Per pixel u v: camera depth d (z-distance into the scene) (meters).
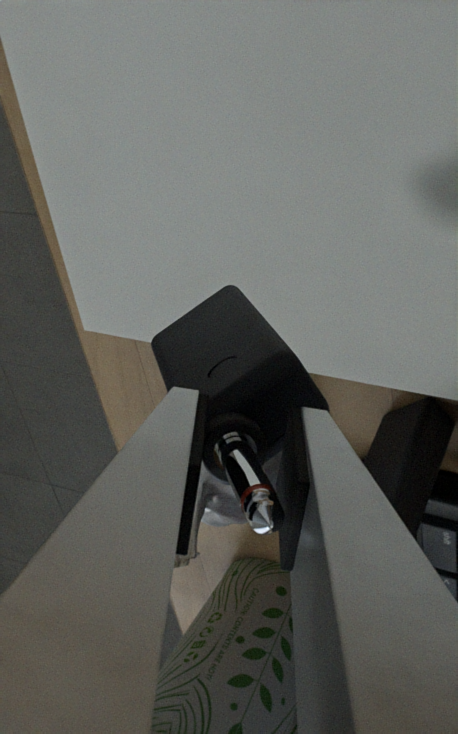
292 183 0.304
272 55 0.277
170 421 0.163
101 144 0.325
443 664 0.103
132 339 0.416
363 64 0.267
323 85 0.277
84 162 0.333
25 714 0.084
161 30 0.286
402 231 0.299
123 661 0.095
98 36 0.296
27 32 0.306
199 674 0.433
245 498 0.161
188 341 0.225
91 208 0.346
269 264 0.330
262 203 0.314
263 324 0.207
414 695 0.097
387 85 0.268
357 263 0.314
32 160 0.370
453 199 0.284
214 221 0.327
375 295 0.320
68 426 1.838
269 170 0.304
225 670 0.434
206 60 0.287
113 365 0.432
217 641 0.447
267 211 0.315
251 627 0.452
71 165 0.336
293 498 0.154
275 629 0.455
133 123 0.313
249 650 0.443
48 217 0.388
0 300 1.672
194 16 0.278
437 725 0.092
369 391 0.379
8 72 0.346
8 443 1.966
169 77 0.296
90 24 0.294
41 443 1.915
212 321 0.227
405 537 0.134
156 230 0.340
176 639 2.234
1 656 0.092
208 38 0.281
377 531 0.134
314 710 0.114
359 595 0.116
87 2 0.289
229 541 0.487
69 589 0.106
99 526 0.122
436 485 0.385
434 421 0.362
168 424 0.162
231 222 0.324
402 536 0.134
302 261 0.323
